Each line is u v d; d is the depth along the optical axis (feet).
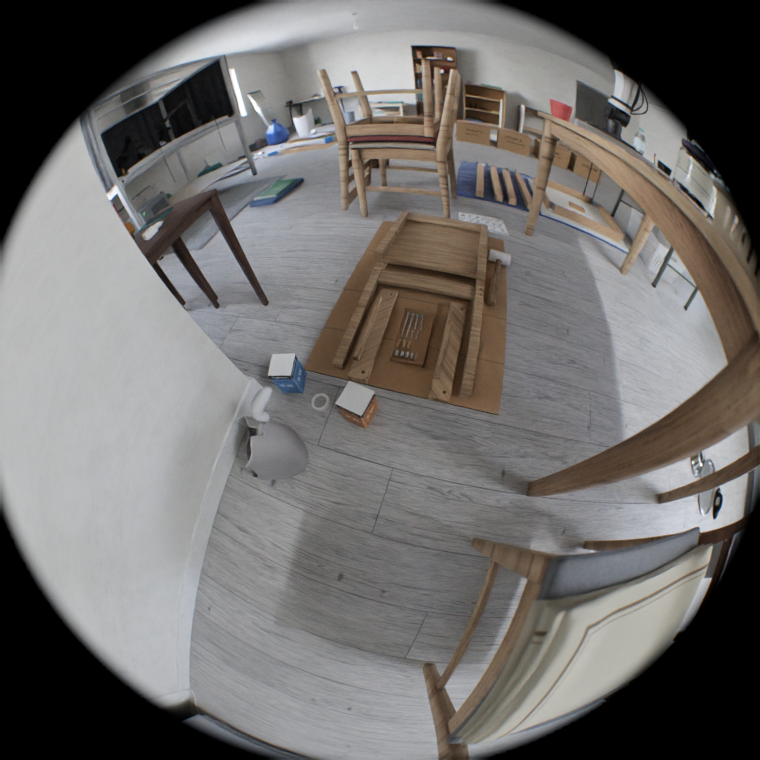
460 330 2.843
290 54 6.343
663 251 2.755
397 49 6.095
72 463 0.709
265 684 1.127
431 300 3.164
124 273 0.977
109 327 0.977
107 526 0.906
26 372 0.361
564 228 3.982
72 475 0.692
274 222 4.612
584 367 2.584
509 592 1.642
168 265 4.672
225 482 2.349
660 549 0.487
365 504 2.210
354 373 2.714
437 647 1.443
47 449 0.509
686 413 0.484
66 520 0.527
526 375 2.623
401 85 9.169
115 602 0.640
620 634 0.280
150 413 1.427
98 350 0.923
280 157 7.936
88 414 0.879
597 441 2.173
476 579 1.769
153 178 6.139
